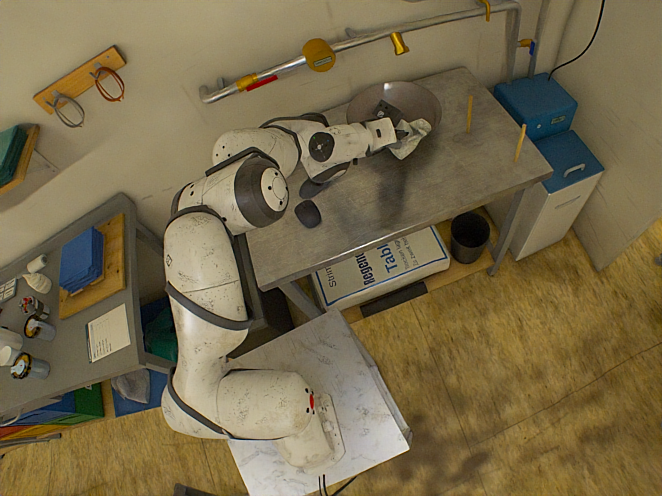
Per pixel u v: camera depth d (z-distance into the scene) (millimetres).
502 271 1767
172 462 1687
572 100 1182
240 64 1012
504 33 1139
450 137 1104
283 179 571
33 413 1307
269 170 545
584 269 1658
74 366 1051
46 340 1129
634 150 1093
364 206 1062
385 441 772
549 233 1588
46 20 682
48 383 1046
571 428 1362
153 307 1905
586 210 1566
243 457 816
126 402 1695
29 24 680
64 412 1422
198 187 566
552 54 1274
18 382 1078
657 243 1597
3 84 757
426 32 1083
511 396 1506
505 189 989
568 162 1243
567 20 1129
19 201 1072
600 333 1504
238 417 489
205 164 1316
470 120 1044
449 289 1794
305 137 890
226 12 844
